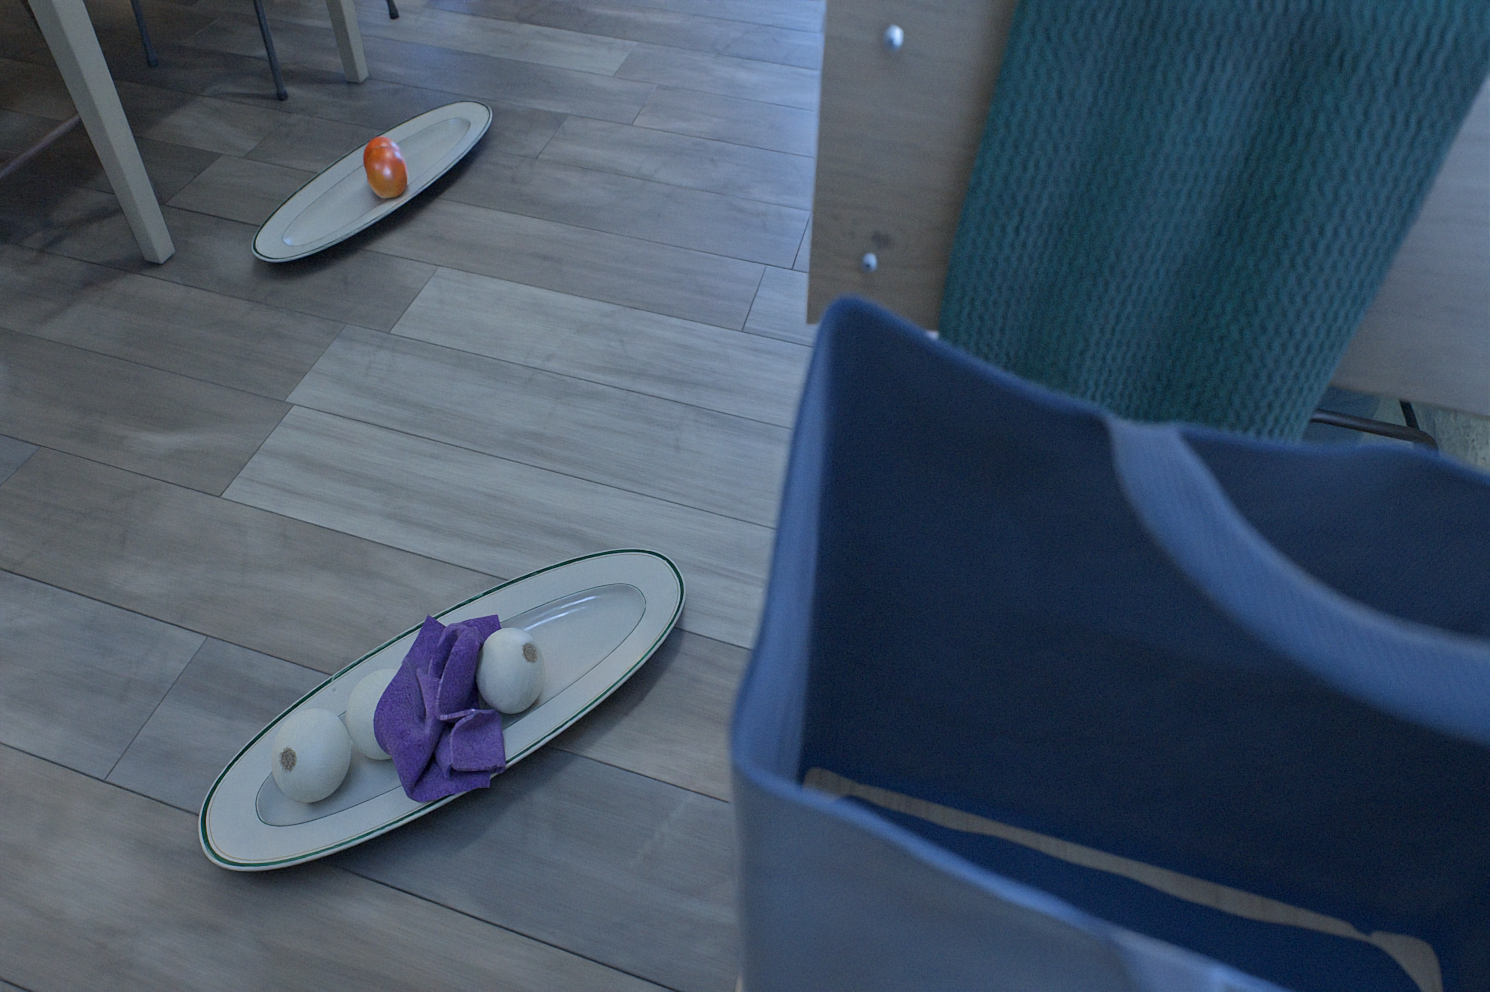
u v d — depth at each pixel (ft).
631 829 3.325
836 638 1.577
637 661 3.631
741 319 5.227
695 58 7.347
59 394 4.731
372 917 3.114
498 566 4.074
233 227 5.726
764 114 6.773
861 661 1.594
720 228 5.809
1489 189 1.244
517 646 3.459
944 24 1.244
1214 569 0.754
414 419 4.660
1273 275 1.297
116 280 5.358
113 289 5.303
